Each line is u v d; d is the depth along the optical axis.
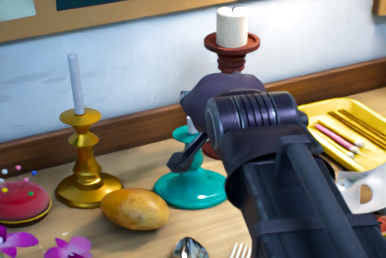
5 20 1.010
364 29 1.316
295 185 0.600
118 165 1.195
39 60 1.082
